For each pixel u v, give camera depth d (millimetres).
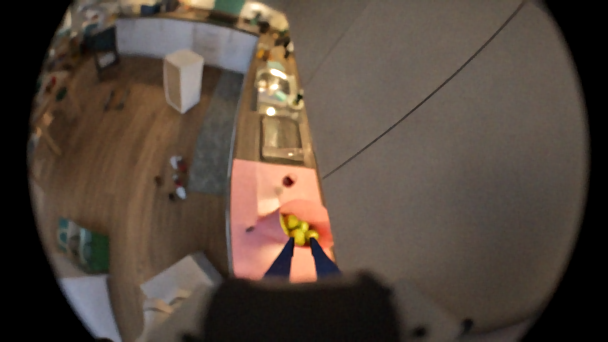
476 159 148
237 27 1885
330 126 484
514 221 73
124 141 1019
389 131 302
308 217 763
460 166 171
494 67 106
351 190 372
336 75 491
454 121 184
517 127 85
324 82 551
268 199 866
